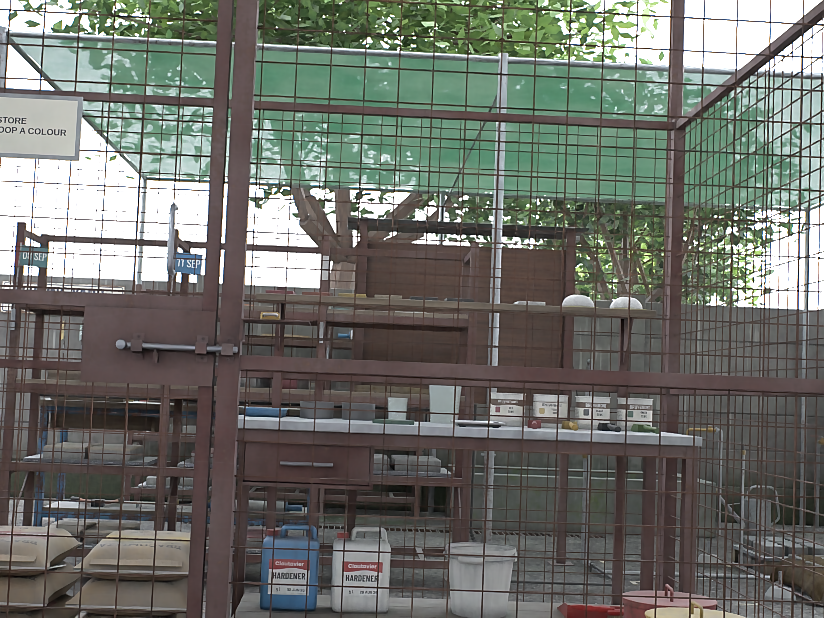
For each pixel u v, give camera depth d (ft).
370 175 29.726
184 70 21.089
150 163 30.628
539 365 23.842
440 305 14.400
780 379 8.720
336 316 19.586
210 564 8.417
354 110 15.120
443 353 23.769
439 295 23.844
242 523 14.458
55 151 8.559
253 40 8.684
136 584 12.496
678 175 15.233
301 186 32.896
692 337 33.561
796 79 20.379
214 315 8.536
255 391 19.442
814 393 8.763
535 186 30.095
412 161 27.137
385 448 30.897
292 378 14.856
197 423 8.503
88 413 22.251
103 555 12.416
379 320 19.614
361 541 13.581
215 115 8.659
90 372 8.468
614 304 14.745
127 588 12.444
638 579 21.876
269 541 13.453
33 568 12.275
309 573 13.436
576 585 20.869
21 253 19.320
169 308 8.549
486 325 23.847
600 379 8.659
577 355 33.385
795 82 20.506
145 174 32.480
